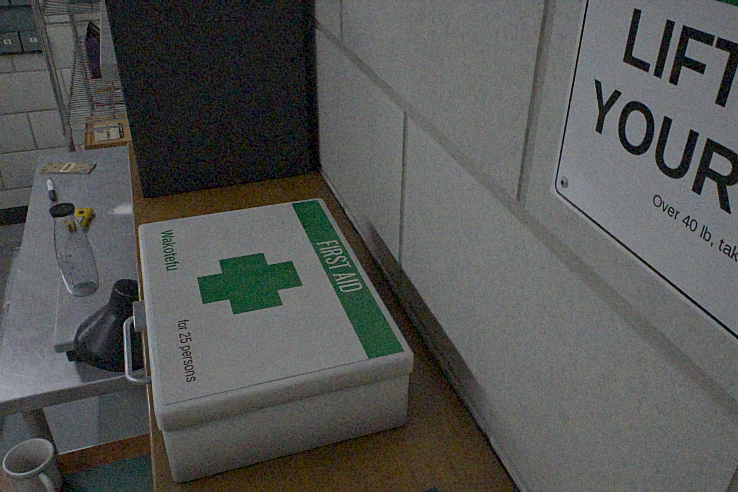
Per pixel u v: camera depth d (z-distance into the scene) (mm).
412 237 639
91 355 1065
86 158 2209
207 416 472
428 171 573
